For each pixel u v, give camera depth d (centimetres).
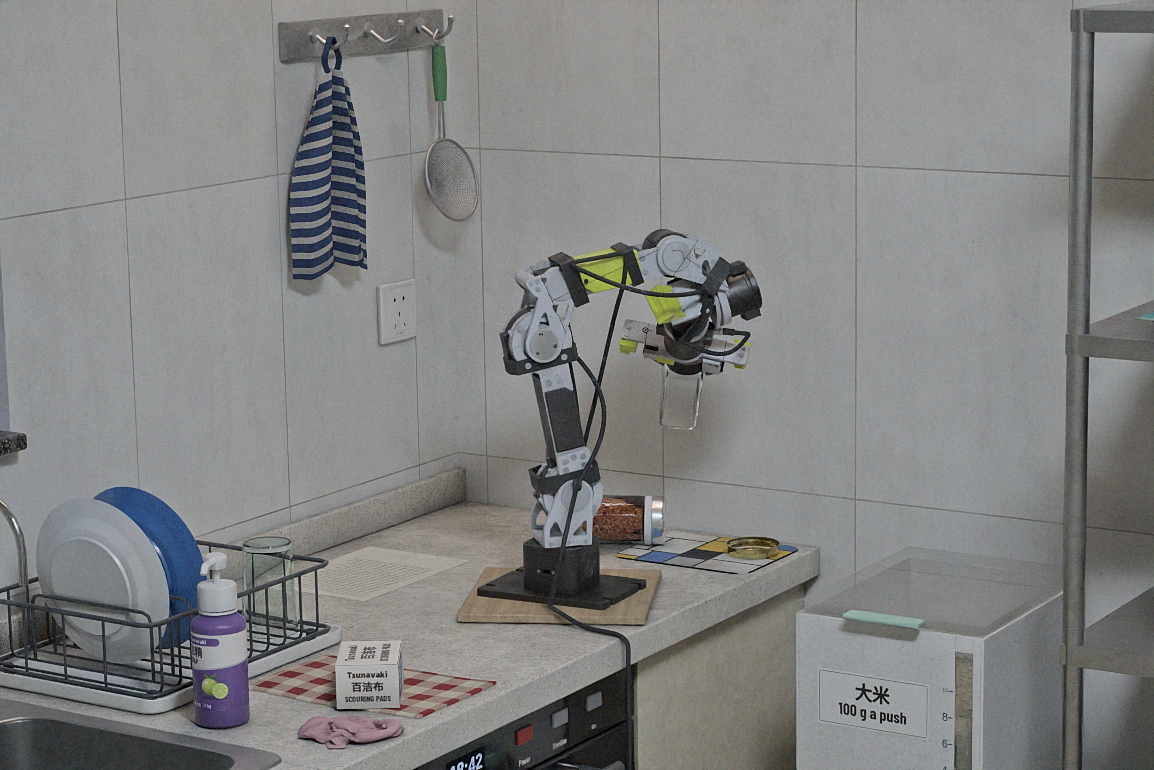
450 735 298.6
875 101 356.4
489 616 335.3
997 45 345.9
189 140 345.0
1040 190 346.0
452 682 310.2
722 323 343.6
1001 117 347.2
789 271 367.3
